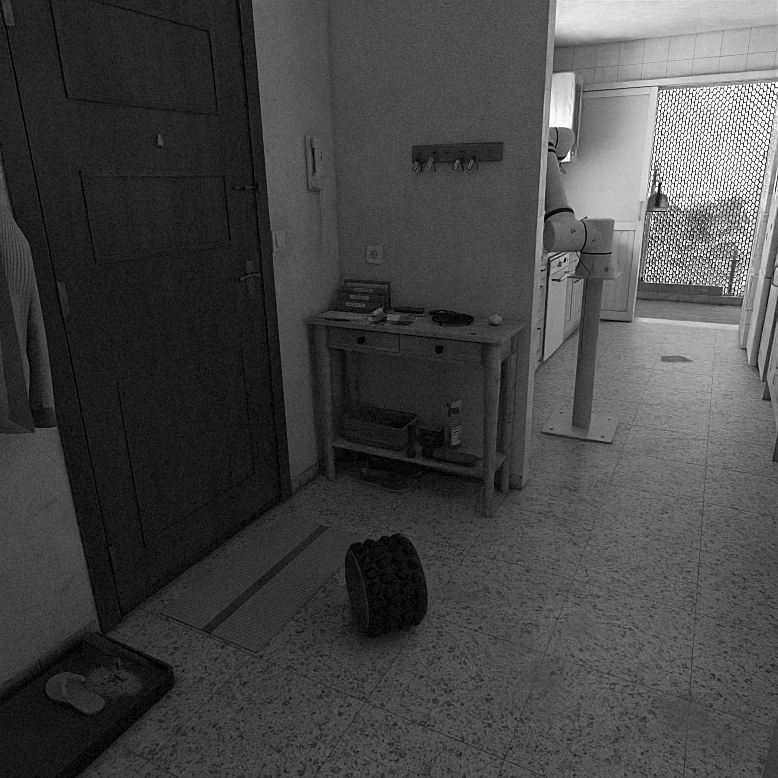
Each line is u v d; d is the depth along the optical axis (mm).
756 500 2710
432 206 2633
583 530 2504
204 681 1781
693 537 2442
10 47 1492
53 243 1655
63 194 1661
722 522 2544
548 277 4211
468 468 2612
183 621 2019
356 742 1580
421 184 2627
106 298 1823
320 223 2751
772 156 4704
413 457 2718
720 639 1907
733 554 2330
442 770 1501
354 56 2596
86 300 1765
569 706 1676
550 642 1906
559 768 1501
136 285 1912
